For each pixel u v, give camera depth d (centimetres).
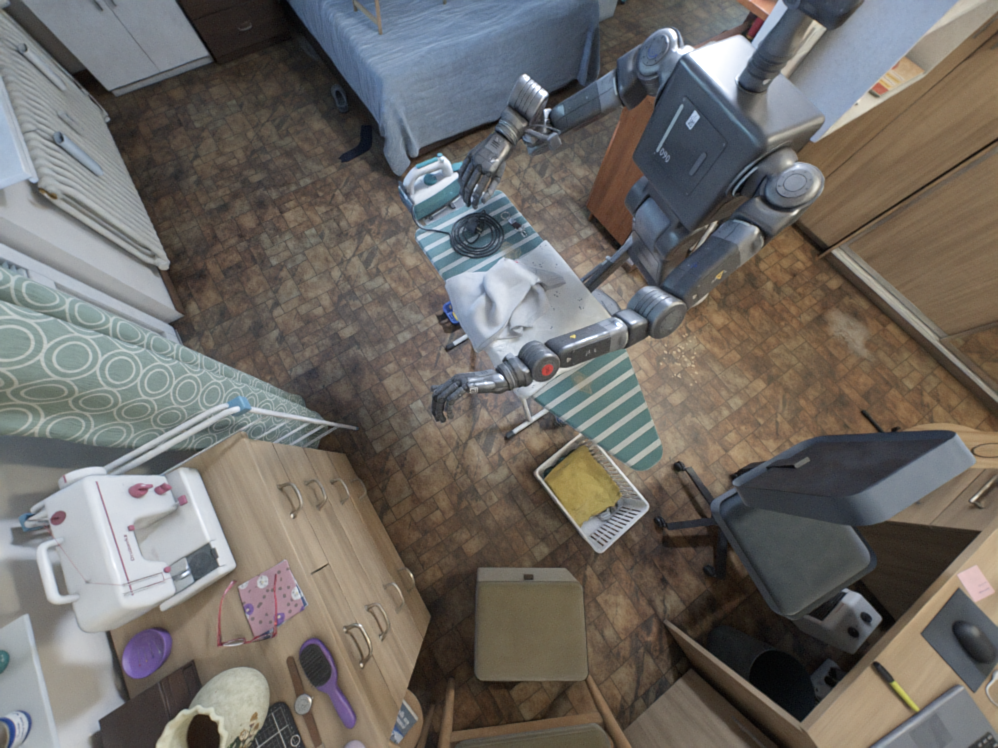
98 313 79.7
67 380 65.2
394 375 188.5
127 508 70.4
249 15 241.5
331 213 219.9
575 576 161.0
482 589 126.5
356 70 202.4
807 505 90.3
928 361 197.8
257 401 121.3
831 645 154.9
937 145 156.4
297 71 258.0
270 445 107.1
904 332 203.1
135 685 77.1
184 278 203.7
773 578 117.6
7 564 72.4
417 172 100.2
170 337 185.7
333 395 184.4
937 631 92.9
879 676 89.8
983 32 133.0
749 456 179.4
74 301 75.4
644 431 91.7
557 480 162.1
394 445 177.2
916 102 155.0
